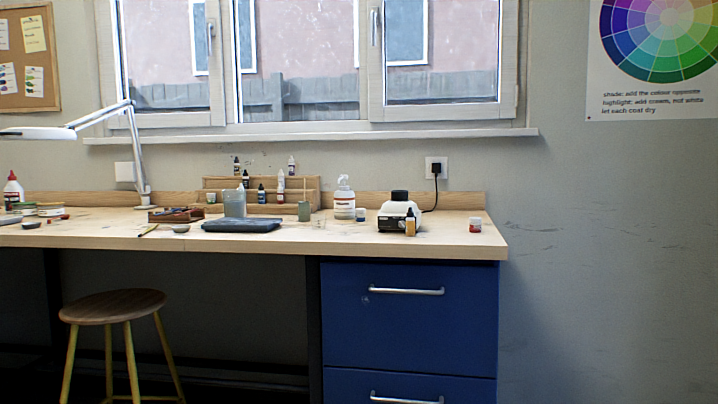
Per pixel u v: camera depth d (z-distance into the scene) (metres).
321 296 1.233
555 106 1.646
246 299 1.962
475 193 1.714
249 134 1.833
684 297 1.642
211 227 1.339
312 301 1.253
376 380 1.232
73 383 2.176
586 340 1.722
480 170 1.720
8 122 2.076
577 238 1.685
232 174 1.906
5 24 2.007
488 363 1.170
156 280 2.032
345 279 1.214
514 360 1.781
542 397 1.778
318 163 1.832
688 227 1.613
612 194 1.646
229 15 1.885
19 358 2.222
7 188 1.810
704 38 1.535
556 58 1.627
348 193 1.536
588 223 1.672
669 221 1.622
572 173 1.662
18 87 2.034
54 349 2.080
